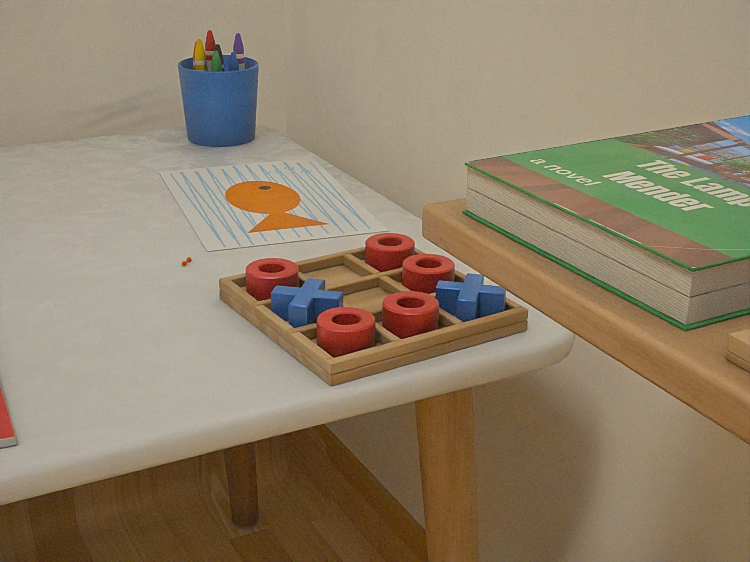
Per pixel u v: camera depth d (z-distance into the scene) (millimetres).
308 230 916
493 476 1021
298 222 932
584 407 878
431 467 812
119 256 860
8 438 606
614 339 437
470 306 727
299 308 715
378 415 1216
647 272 439
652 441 812
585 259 471
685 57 717
